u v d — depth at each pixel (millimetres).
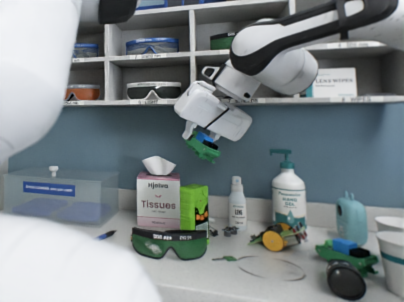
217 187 1010
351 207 766
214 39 932
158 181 900
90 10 351
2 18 185
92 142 1147
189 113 759
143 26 1078
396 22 488
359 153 905
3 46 179
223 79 761
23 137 206
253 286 579
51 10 207
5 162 1230
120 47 1106
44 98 196
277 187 847
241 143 999
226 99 862
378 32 506
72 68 1128
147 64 1041
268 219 934
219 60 966
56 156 1185
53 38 205
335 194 915
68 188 915
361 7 510
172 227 883
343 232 784
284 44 582
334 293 543
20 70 182
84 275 121
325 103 854
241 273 627
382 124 893
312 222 900
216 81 777
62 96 217
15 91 182
